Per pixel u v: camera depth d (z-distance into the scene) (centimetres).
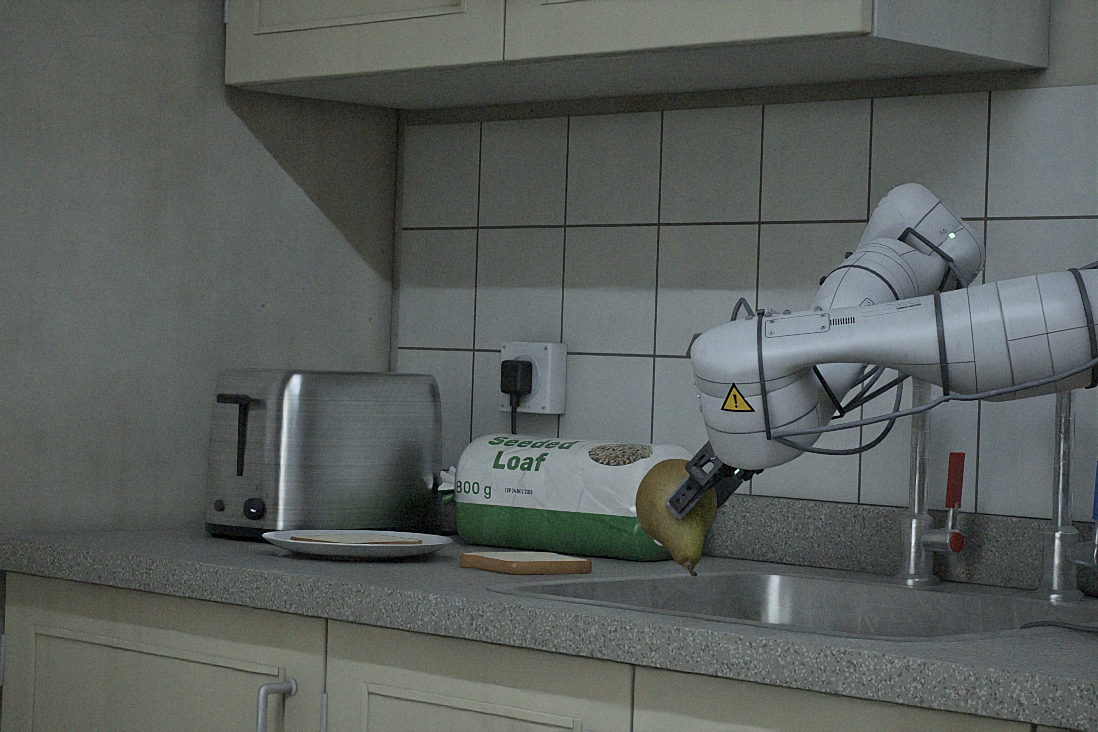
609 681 216.3
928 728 192.8
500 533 282.8
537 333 304.1
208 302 303.0
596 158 297.8
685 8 248.9
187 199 300.4
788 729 202.4
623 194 294.6
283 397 279.0
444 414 315.3
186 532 292.5
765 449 196.4
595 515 273.5
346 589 236.8
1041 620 237.7
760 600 260.0
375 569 251.7
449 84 289.0
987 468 258.0
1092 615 233.9
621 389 294.2
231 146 304.8
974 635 206.9
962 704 187.6
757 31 242.3
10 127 283.0
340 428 281.9
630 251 293.7
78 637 270.9
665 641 208.5
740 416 195.7
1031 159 255.1
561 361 299.7
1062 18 253.8
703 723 208.7
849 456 270.5
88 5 289.9
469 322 312.5
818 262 274.1
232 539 284.3
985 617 242.2
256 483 280.1
